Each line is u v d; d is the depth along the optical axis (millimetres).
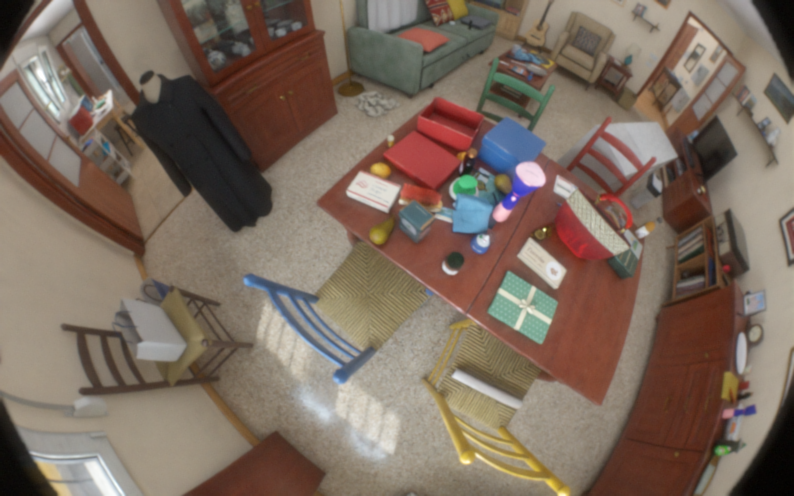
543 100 1055
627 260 717
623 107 2682
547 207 880
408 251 794
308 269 1537
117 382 521
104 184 1322
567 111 2406
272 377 1234
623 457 769
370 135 2057
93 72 2058
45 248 481
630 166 1030
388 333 962
